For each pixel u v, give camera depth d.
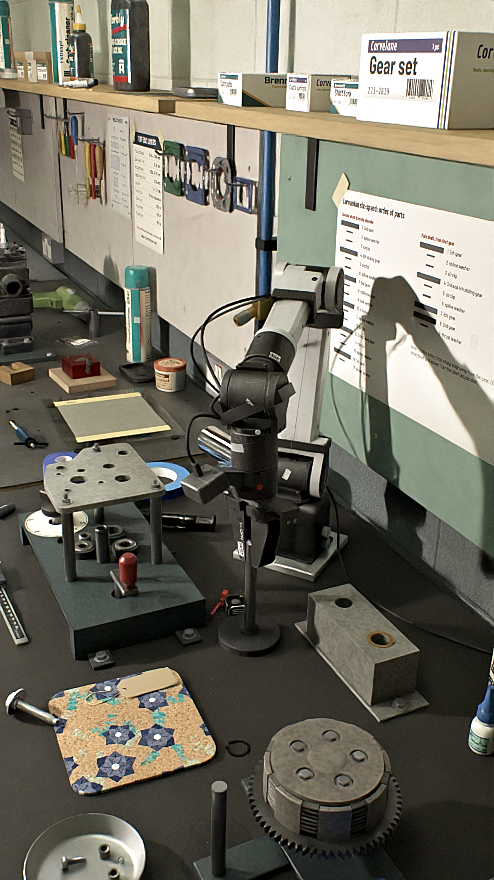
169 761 0.943
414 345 1.214
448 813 0.892
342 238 1.343
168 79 1.986
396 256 1.221
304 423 1.282
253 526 1.079
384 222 1.235
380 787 0.793
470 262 1.079
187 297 1.988
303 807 0.776
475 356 1.098
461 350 1.122
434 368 1.180
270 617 1.202
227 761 0.951
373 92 0.960
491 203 1.035
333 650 1.100
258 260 1.638
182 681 1.066
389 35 0.920
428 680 1.086
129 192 2.240
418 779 0.934
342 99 1.085
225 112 1.218
